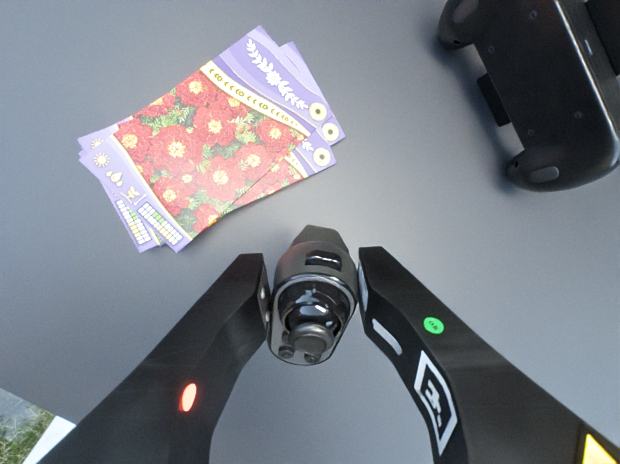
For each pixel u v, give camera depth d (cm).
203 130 16.2
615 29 12.8
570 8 13.1
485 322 21.3
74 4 16.2
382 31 19.2
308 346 8.2
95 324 16.9
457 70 20.2
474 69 20.4
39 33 15.9
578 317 22.7
